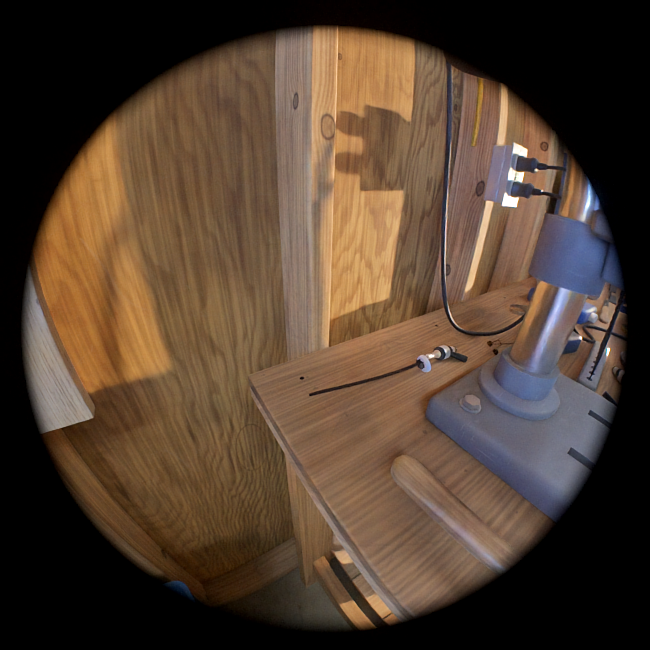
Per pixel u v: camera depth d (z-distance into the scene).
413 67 0.376
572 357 0.394
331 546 0.653
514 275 0.770
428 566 0.163
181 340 0.375
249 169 0.327
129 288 0.309
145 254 0.304
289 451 0.263
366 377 0.350
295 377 0.347
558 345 0.221
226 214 0.337
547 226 0.198
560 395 0.268
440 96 0.430
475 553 0.144
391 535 0.184
